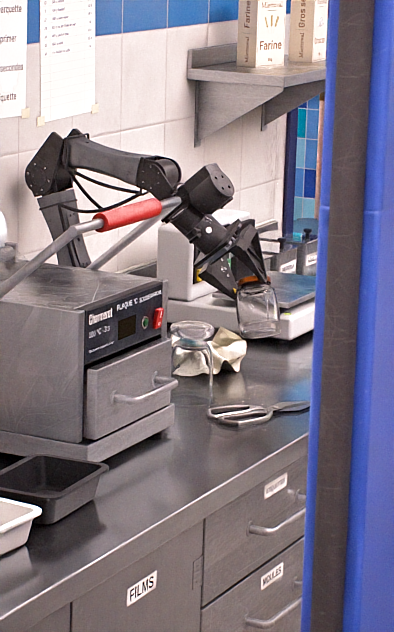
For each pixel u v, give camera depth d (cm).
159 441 320.6
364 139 81.6
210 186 340.6
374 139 81.8
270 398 349.5
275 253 451.3
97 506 286.7
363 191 82.2
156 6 406.3
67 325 297.0
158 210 311.9
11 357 302.9
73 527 277.2
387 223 83.3
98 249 396.9
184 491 294.9
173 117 419.8
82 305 300.5
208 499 295.0
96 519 280.9
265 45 428.2
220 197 341.3
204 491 295.3
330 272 82.9
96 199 393.4
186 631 298.2
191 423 331.8
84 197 388.9
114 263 403.9
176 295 398.2
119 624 277.1
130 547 273.1
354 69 80.7
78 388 298.5
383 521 87.8
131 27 397.6
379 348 84.4
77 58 379.1
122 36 394.7
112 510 285.1
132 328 312.0
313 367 85.1
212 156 439.8
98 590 269.9
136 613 281.6
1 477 284.0
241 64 430.0
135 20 398.8
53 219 359.7
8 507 271.7
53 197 358.8
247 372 367.4
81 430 301.1
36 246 374.3
